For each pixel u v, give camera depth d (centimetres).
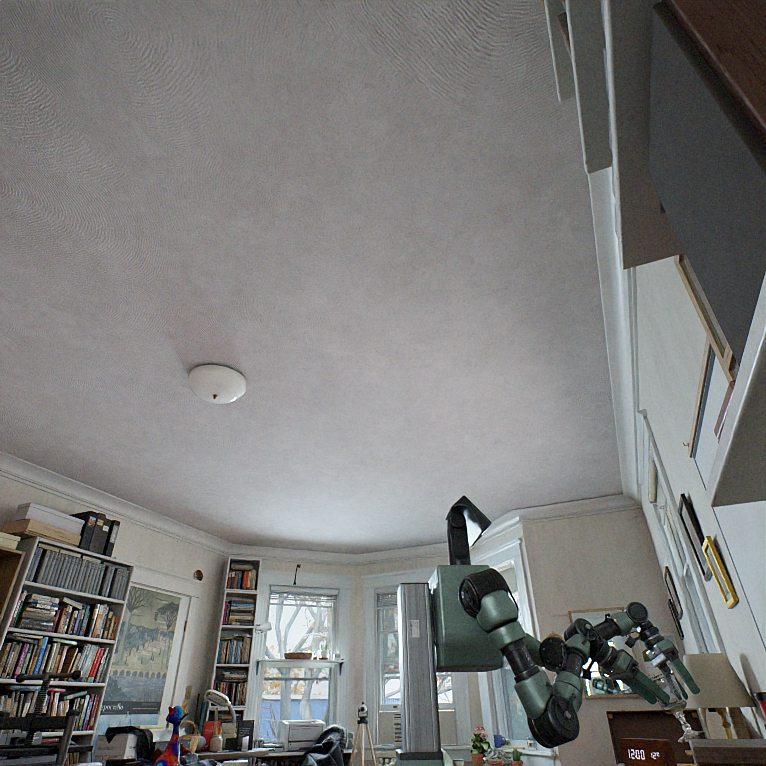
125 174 187.0
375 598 612.1
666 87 48.3
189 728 490.9
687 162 47.4
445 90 163.5
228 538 573.7
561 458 404.5
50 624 364.4
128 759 165.4
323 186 192.6
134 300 243.7
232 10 144.0
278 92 163.2
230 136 175.4
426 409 335.7
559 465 416.0
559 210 203.5
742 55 38.3
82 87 161.0
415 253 221.4
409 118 171.0
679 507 234.6
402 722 144.8
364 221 206.6
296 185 192.0
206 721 457.1
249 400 322.7
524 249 220.4
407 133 175.4
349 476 428.7
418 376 302.6
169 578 507.4
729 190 39.7
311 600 600.6
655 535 407.7
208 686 522.1
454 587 150.3
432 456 397.7
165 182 190.1
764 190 34.2
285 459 398.2
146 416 337.9
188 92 162.8
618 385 310.8
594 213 203.1
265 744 489.6
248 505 484.3
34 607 358.9
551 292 243.4
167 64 155.7
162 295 241.1
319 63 156.1
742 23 40.0
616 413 340.9
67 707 364.4
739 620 184.1
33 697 345.2
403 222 207.3
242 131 173.9
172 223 206.0
